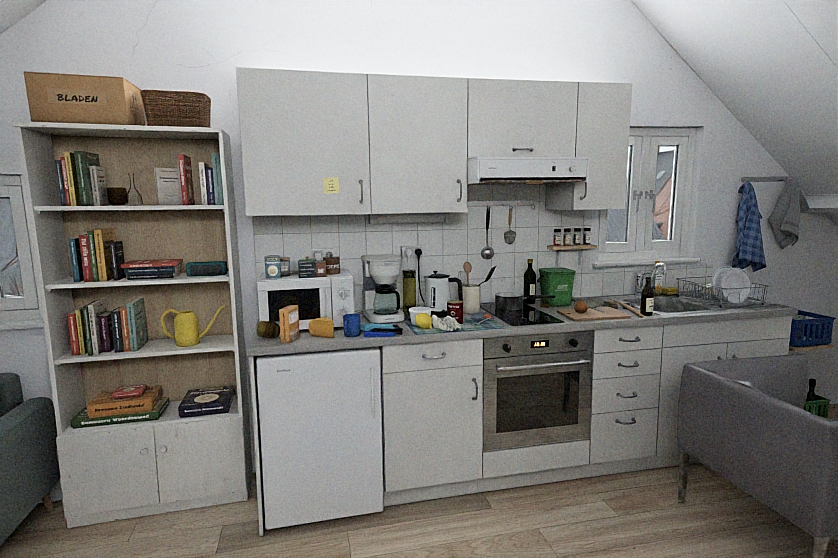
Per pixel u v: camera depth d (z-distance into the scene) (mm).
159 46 2470
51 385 2339
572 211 3081
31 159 2233
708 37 2842
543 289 2998
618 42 2991
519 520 2432
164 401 2605
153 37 2459
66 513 2418
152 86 2488
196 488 2536
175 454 2488
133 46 2447
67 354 2420
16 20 2324
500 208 2974
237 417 2528
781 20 2487
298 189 2393
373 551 2233
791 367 2512
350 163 2429
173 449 2482
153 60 2473
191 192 2490
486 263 3007
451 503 2569
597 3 2927
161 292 2625
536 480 2721
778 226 3357
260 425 2254
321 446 2328
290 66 2611
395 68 2729
